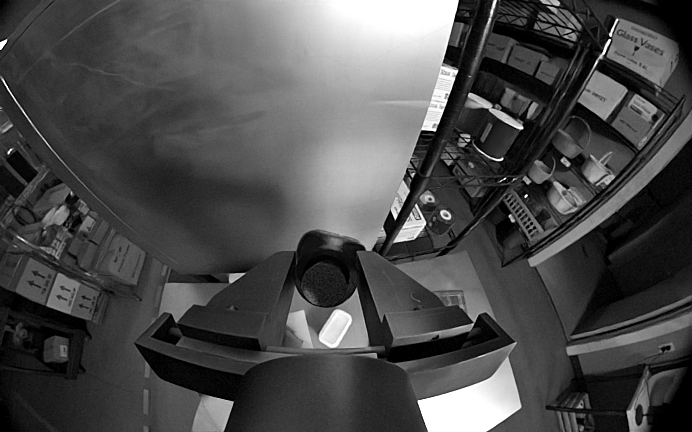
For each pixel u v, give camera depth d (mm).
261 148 230
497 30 1155
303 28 129
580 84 146
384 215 398
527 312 1127
